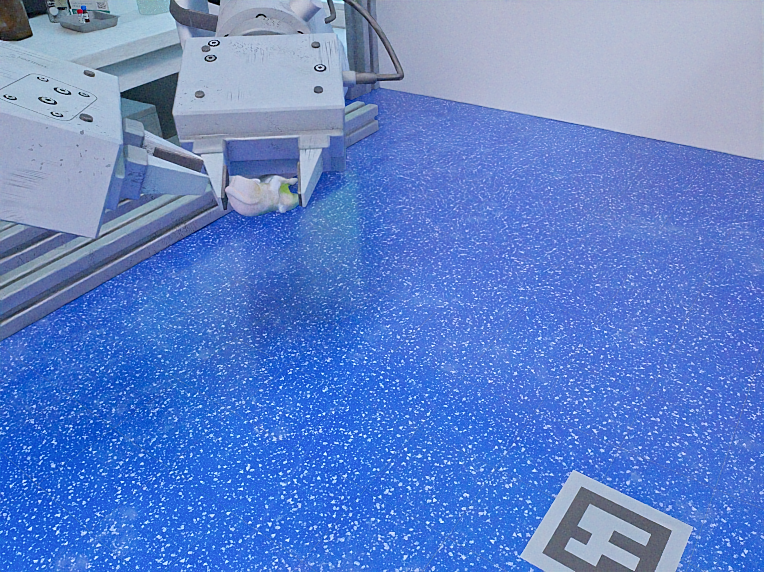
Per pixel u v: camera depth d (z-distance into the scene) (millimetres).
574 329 558
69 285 623
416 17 1028
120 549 399
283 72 406
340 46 565
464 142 915
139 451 465
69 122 279
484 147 897
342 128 399
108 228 667
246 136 393
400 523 406
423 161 867
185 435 476
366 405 494
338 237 708
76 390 522
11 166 275
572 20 883
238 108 382
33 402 512
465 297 605
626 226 700
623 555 380
